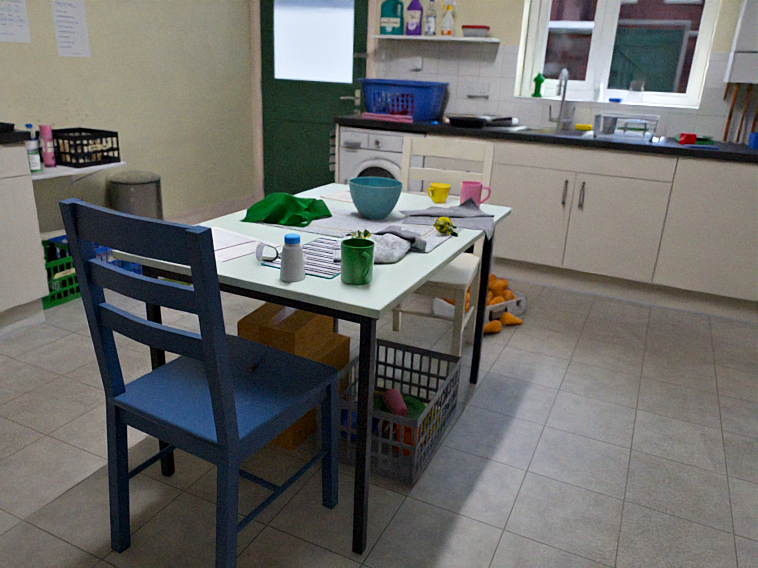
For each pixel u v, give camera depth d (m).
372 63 4.328
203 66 4.307
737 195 3.107
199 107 4.346
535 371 2.675
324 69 4.536
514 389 2.516
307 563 1.598
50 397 2.300
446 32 3.900
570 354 2.852
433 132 3.678
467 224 2.044
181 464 1.960
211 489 1.853
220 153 4.642
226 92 4.576
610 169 3.331
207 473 1.923
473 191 2.236
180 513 1.751
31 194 2.685
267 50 4.679
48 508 1.746
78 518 1.714
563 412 2.364
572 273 3.654
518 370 2.677
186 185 4.372
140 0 3.716
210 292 1.161
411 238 1.714
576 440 2.188
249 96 4.830
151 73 3.897
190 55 4.174
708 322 3.303
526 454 2.095
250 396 1.510
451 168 3.719
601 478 1.989
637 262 3.413
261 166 5.009
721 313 3.363
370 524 1.743
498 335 3.019
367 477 1.562
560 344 2.952
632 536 1.745
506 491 1.906
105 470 1.915
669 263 3.342
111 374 1.455
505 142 3.532
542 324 3.174
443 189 2.310
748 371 2.768
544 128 3.829
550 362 2.764
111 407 1.491
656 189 3.261
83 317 2.999
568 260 3.576
